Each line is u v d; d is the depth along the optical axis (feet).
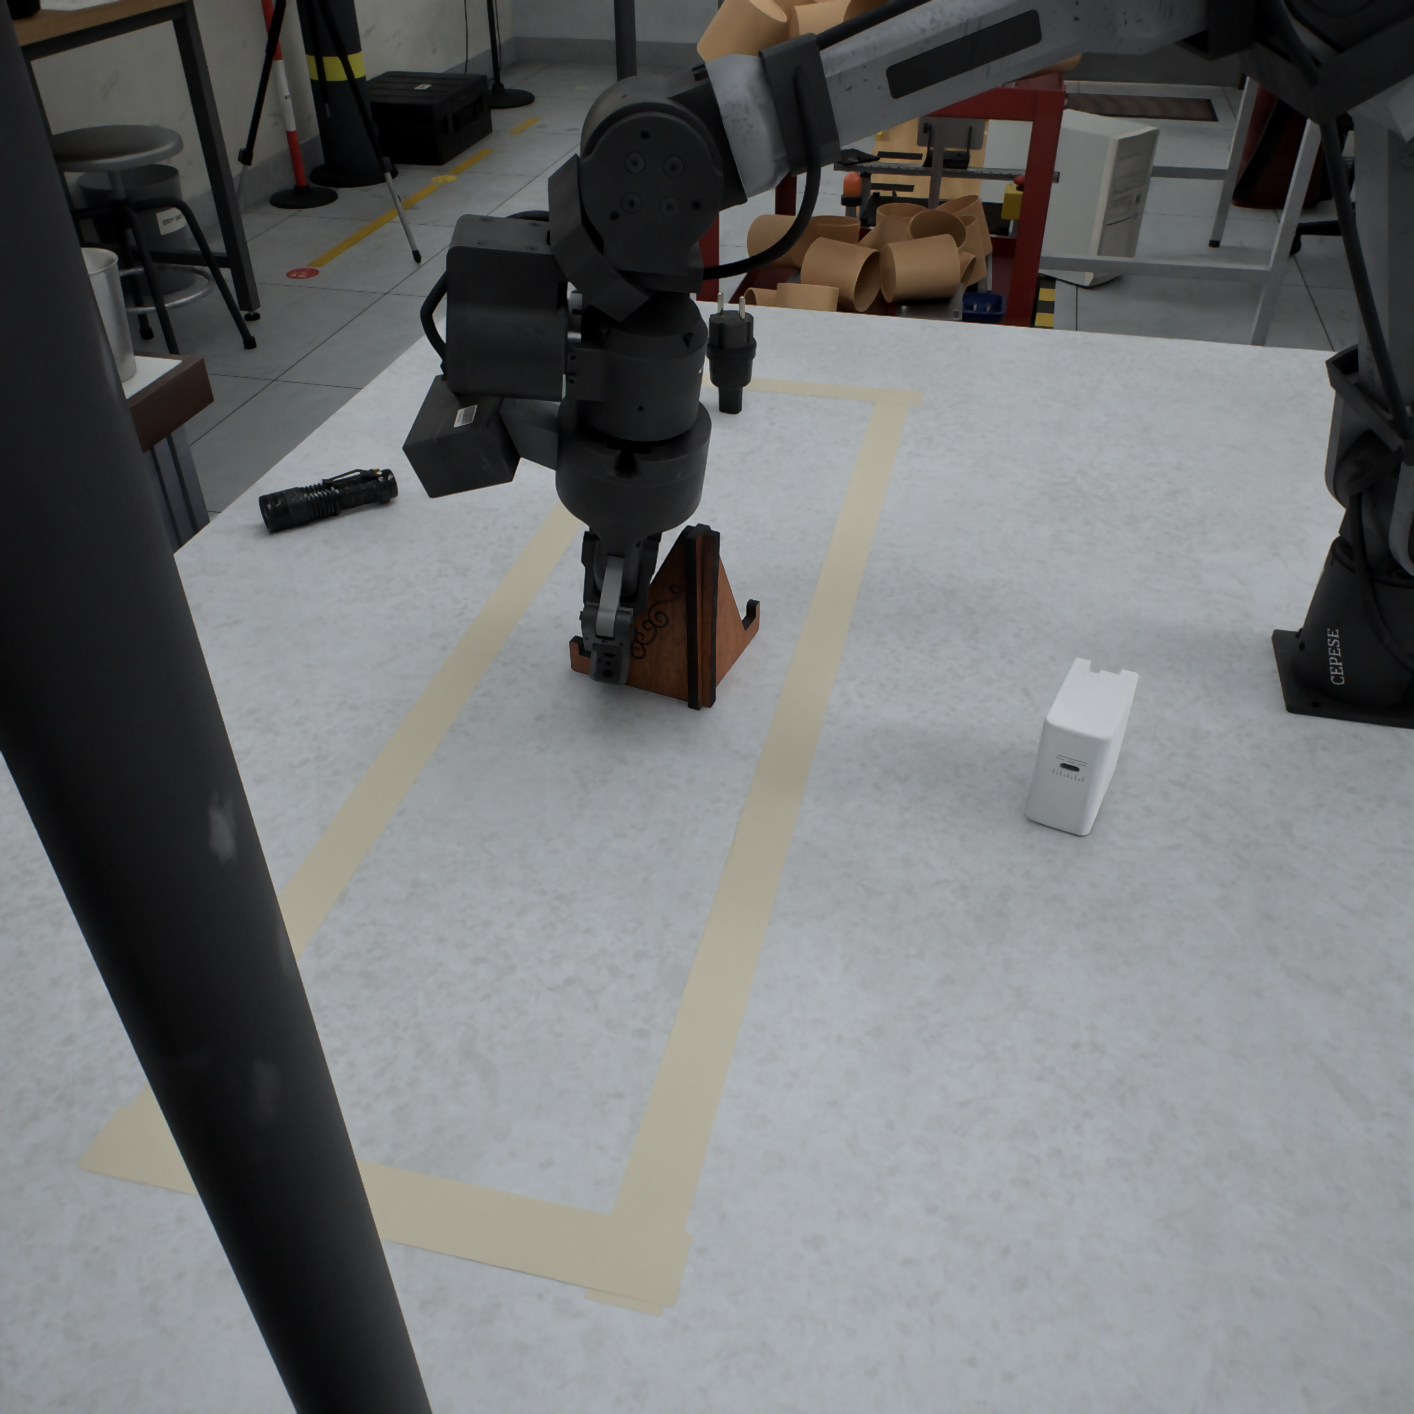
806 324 3.919
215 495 7.985
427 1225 1.517
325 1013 1.776
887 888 1.966
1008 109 4.569
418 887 1.973
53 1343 1.408
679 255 1.711
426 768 2.206
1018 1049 1.720
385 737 2.276
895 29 1.610
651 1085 1.677
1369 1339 1.403
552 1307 1.437
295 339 10.126
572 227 1.714
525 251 1.735
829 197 13.302
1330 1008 1.773
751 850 2.035
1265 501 2.976
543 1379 1.373
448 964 1.847
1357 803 2.119
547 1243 1.498
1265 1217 1.521
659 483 1.949
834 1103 1.653
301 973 1.835
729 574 2.724
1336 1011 1.769
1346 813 2.099
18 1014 1.777
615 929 1.900
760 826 2.080
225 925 0.391
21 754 0.338
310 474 3.115
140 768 0.345
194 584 2.702
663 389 1.855
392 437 3.283
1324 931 1.889
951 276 5.225
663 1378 1.374
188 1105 0.430
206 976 0.395
